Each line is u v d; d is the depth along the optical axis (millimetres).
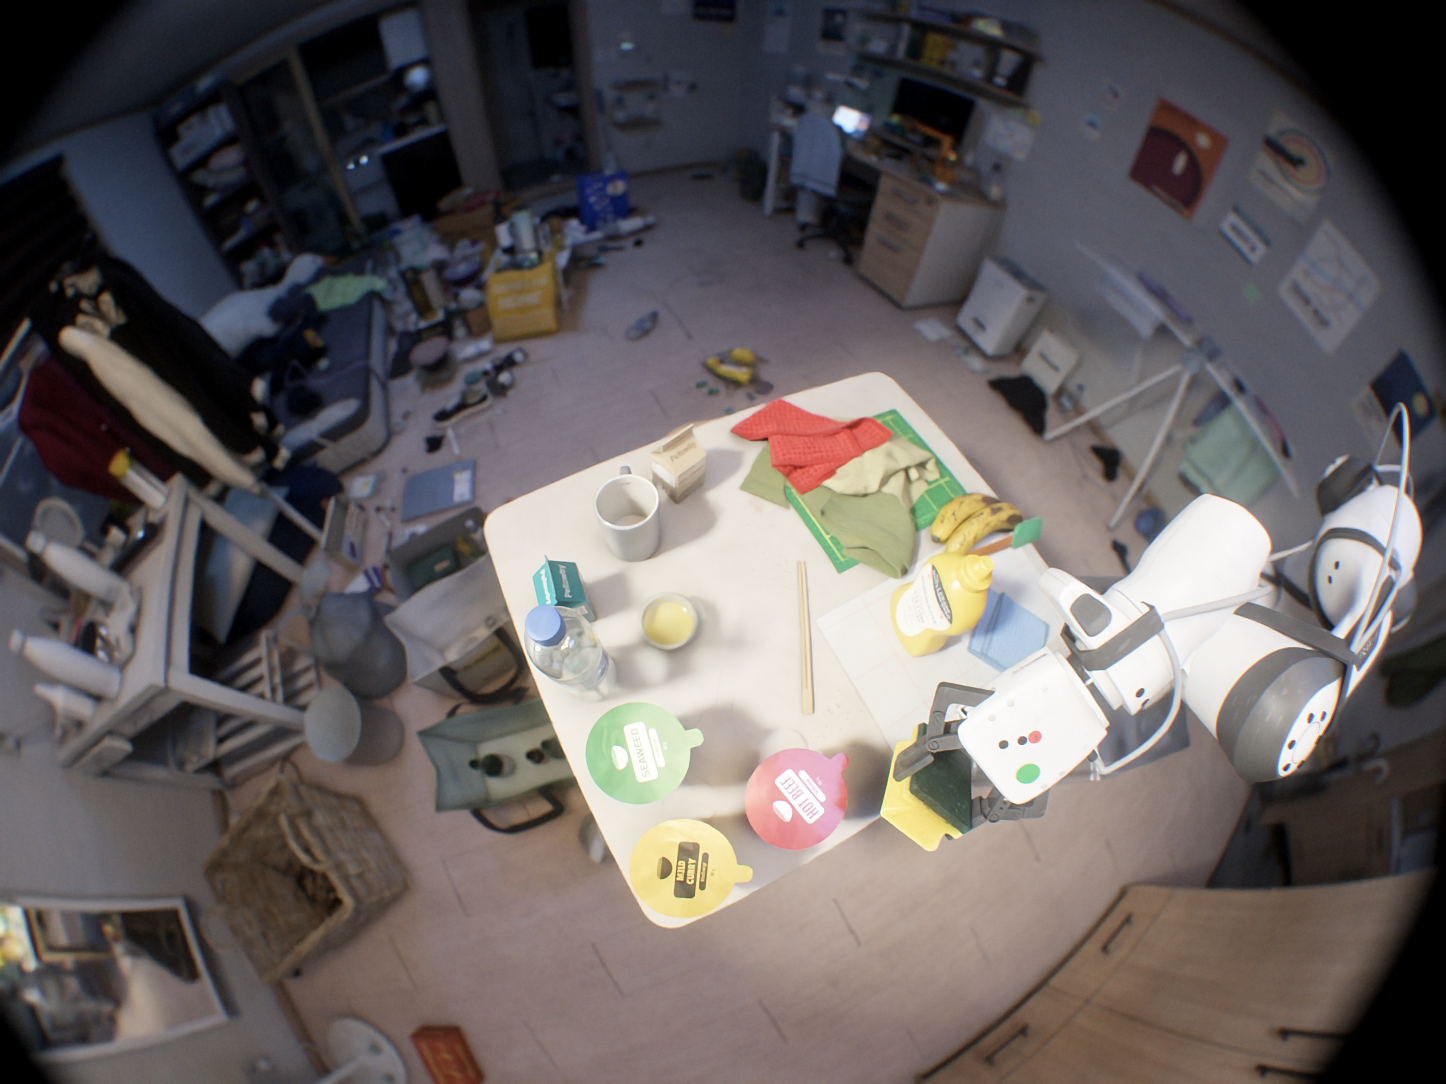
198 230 1234
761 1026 837
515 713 1063
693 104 2471
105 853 392
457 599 1174
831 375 1774
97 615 525
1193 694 192
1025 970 819
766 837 374
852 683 537
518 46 2154
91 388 398
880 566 596
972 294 1767
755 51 1959
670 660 552
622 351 1831
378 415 1574
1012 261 1565
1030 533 602
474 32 1819
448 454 1606
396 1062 678
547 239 1884
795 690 535
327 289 1816
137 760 682
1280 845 653
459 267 1974
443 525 1313
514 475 1553
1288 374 553
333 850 778
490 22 1781
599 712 525
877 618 570
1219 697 159
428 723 1193
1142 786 1026
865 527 597
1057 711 248
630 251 2261
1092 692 636
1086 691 228
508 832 940
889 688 532
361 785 1100
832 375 1774
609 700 531
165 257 981
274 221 1620
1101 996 527
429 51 1329
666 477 605
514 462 1578
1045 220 1340
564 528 628
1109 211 997
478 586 1188
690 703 530
